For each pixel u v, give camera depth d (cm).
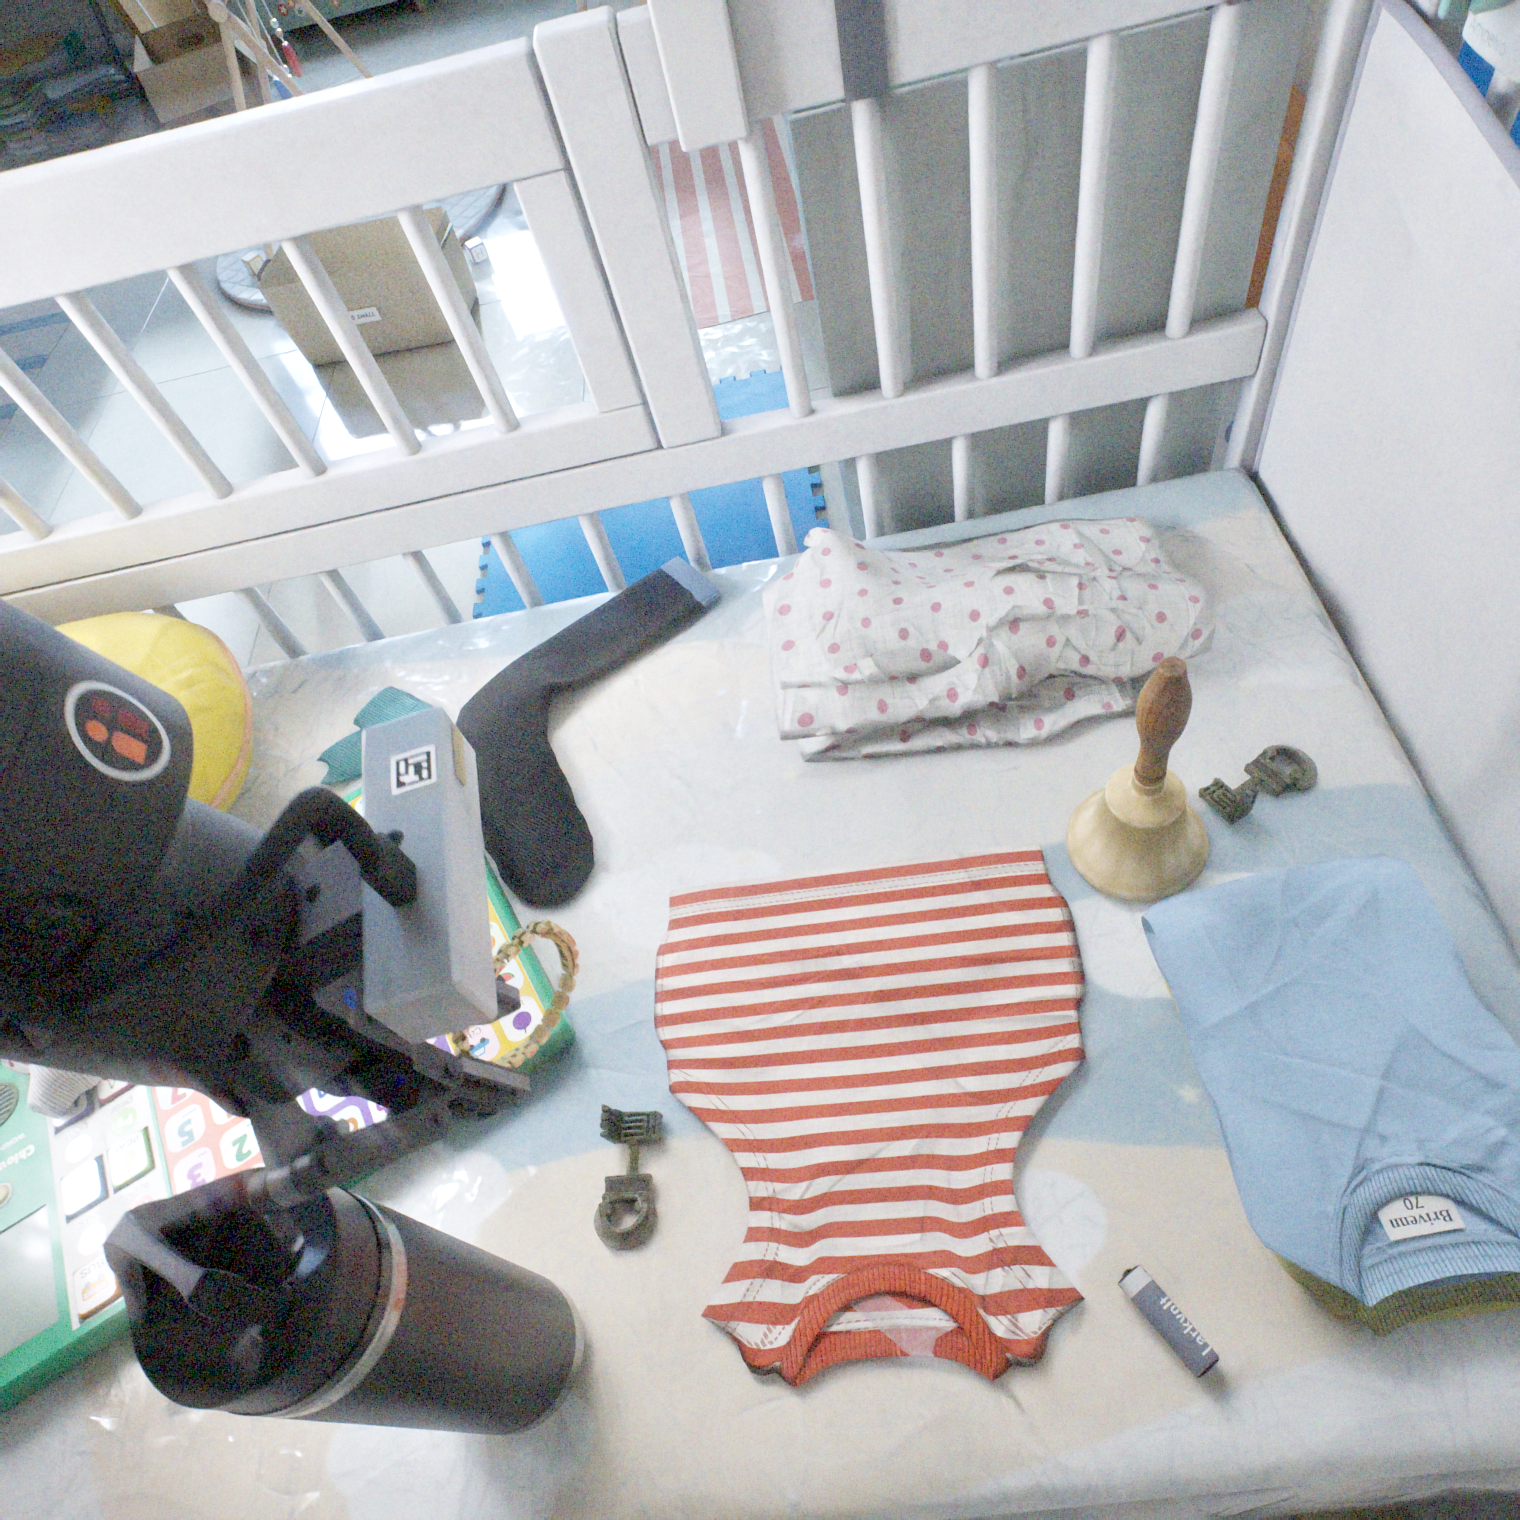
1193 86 59.2
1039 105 59.3
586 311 64.8
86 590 79.7
